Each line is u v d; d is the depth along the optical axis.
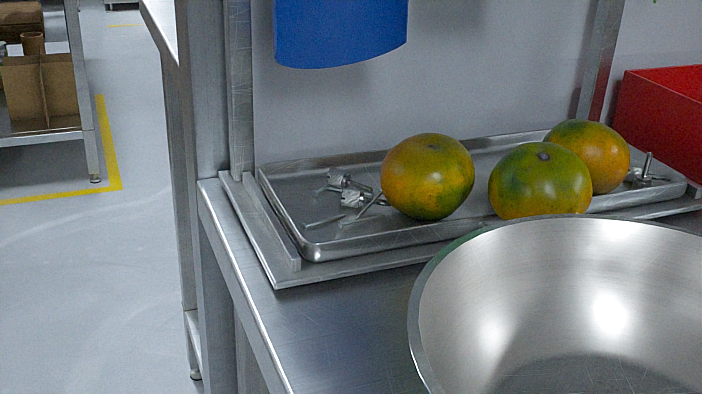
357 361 0.450
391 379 0.436
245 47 0.590
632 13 0.782
